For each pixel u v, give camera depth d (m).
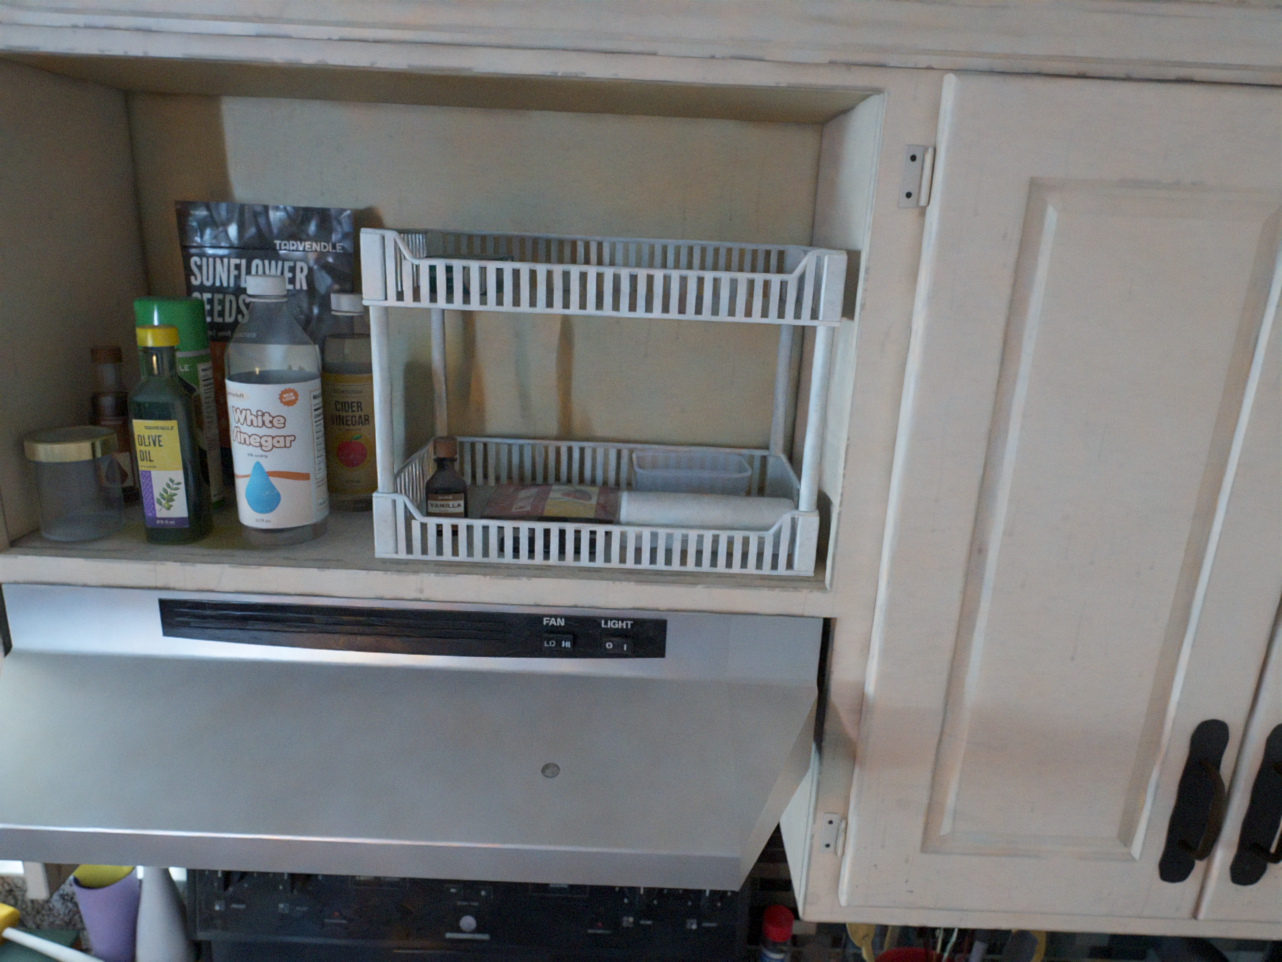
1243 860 0.844
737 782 0.712
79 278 0.893
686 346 1.032
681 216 0.989
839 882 0.875
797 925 1.291
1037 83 0.648
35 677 0.775
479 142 0.967
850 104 0.809
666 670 0.807
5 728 0.726
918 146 0.678
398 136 0.966
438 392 0.987
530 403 1.052
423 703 0.769
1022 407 0.720
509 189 0.982
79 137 0.884
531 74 0.666
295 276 0.950
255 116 0.960
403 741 0.732
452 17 0.642
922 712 0.801
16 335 0.808
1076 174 0.666
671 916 1.152
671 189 0.981
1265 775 0.816
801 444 1.009
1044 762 0.817
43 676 0.776
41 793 0.675
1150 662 0.787
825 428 0.880
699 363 1.038
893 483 0.749
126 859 0.659
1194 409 0.720
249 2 0.639
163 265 1.007
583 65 0.664
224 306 0.944
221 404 0.961
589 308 0.746
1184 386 0.714
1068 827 0.838
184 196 0.985
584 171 0.976
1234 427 0.729
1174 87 0.649
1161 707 0.806
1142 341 0.704
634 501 0.833
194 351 0.858
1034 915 0.891
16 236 0.802
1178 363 0.709
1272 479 0.736
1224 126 0.656
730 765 0.726
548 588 0.788
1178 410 0.720
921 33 0.644
